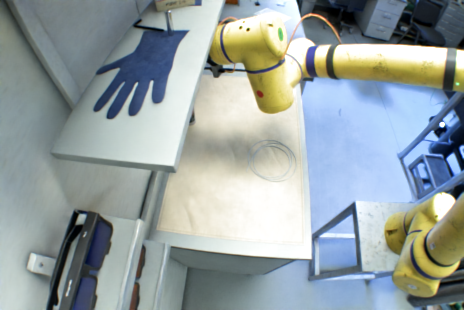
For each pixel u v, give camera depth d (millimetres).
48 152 289
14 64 206
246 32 452
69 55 303
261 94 546
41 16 227
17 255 228
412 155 1905
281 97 543
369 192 1717
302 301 1328
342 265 1438
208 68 1087
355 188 1737
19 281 225
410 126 2093
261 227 694
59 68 269
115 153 272
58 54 261
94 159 272
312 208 1657
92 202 414
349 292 1341
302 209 723
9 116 213
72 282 229
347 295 1331
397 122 2113
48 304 217
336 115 2129
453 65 316
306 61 552
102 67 359
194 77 342
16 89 217
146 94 324
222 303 1329
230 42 481
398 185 1746
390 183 1756
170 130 290
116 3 394
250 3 1485
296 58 556
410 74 389
